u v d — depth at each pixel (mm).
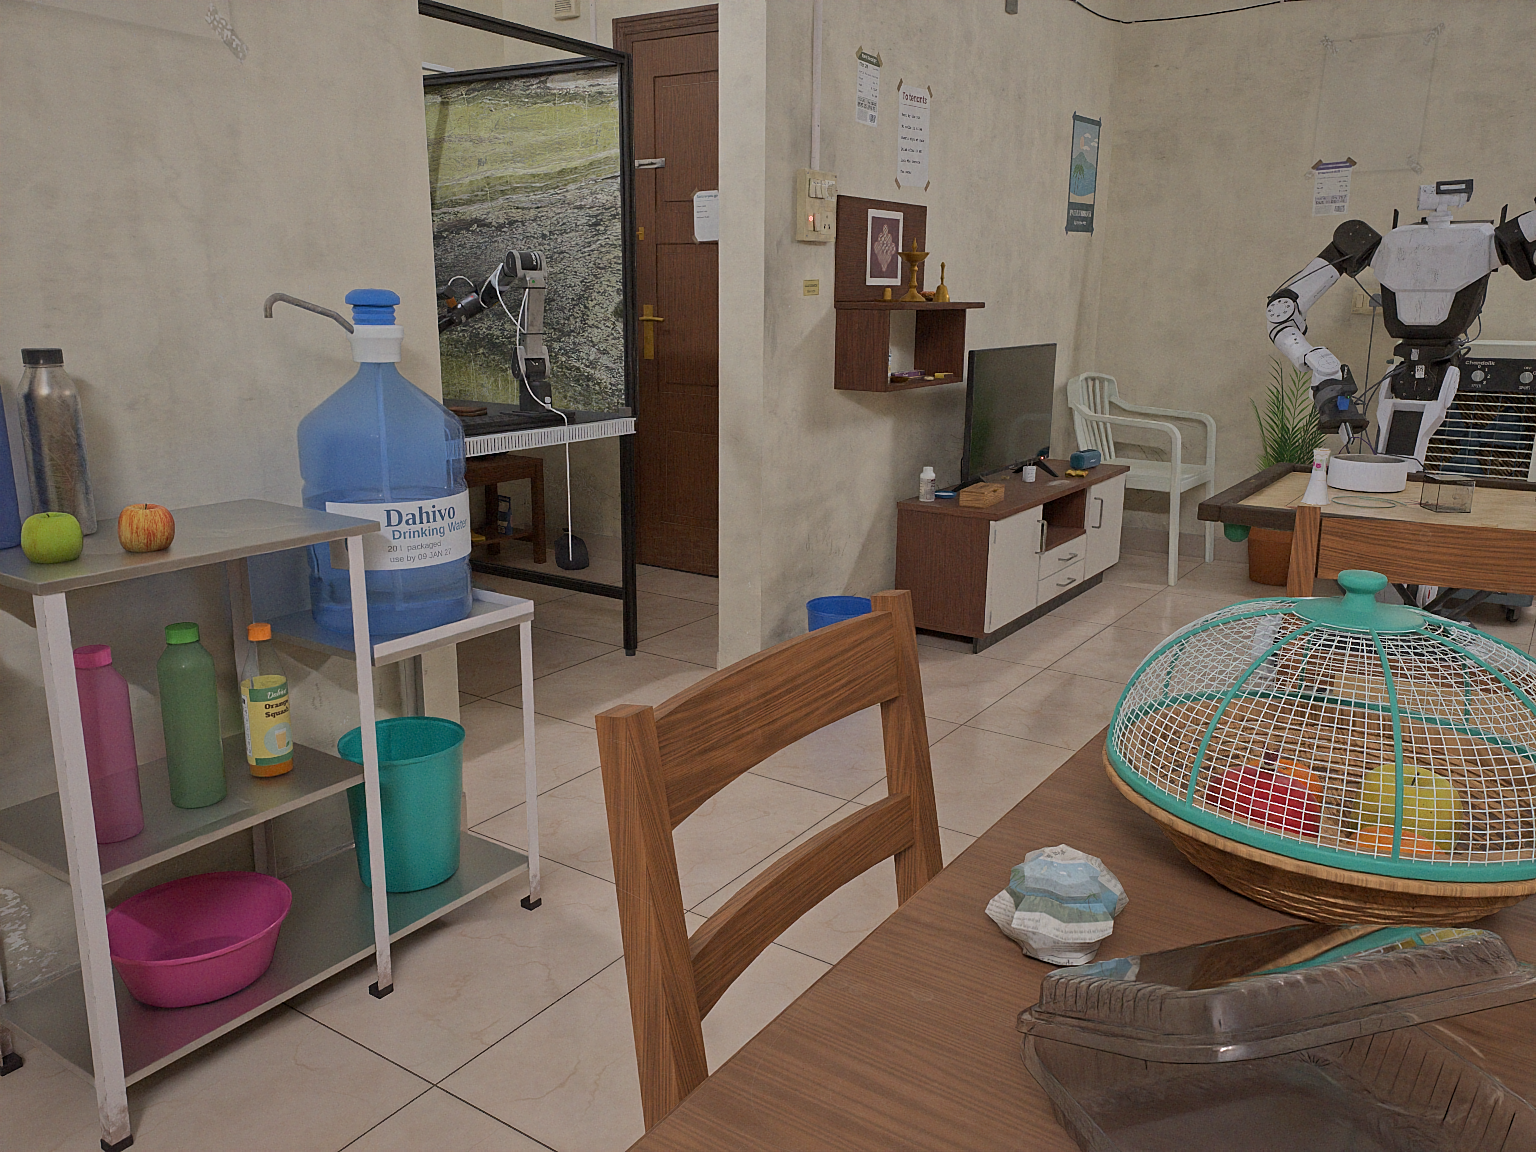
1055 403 5112
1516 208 4468
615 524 5122
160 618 1940
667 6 4477
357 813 2106
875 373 3487
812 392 3479
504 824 2628
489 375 3983
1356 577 811
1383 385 3499
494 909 2273
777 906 907
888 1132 590
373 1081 1789
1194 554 5341
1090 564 4558
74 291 1766
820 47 3243
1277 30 4789
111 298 1809
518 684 3544
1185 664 3810
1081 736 3184
